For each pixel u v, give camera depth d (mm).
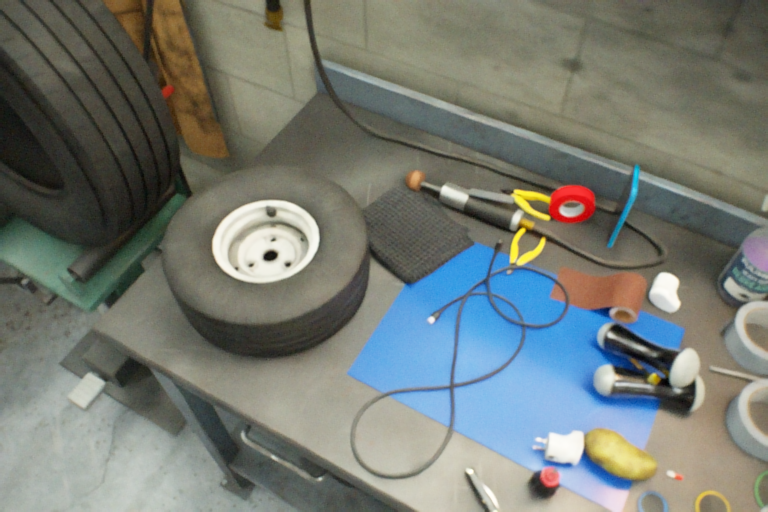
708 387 962
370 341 1012
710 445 908
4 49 886
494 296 1055
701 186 1101
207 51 1521
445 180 1217
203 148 1756
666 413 939
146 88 1063
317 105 1346
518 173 1209
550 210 1131
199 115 1646
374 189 1205
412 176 1172
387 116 1314
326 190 1036
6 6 889
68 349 2032
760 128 960
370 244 1102
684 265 1094
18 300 2143
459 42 1137
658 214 1146
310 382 975
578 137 1160
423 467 892
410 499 873
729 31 875
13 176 1334
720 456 898
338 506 1527
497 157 1243
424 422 936
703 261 1099
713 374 974
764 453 877
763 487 866
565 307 1039
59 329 2075
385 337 1016
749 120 961
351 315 1016
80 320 2094
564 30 1016
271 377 981
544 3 998
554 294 1059
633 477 851
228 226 1024
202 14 1429
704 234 1125
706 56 923
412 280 1072
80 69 966
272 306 909
